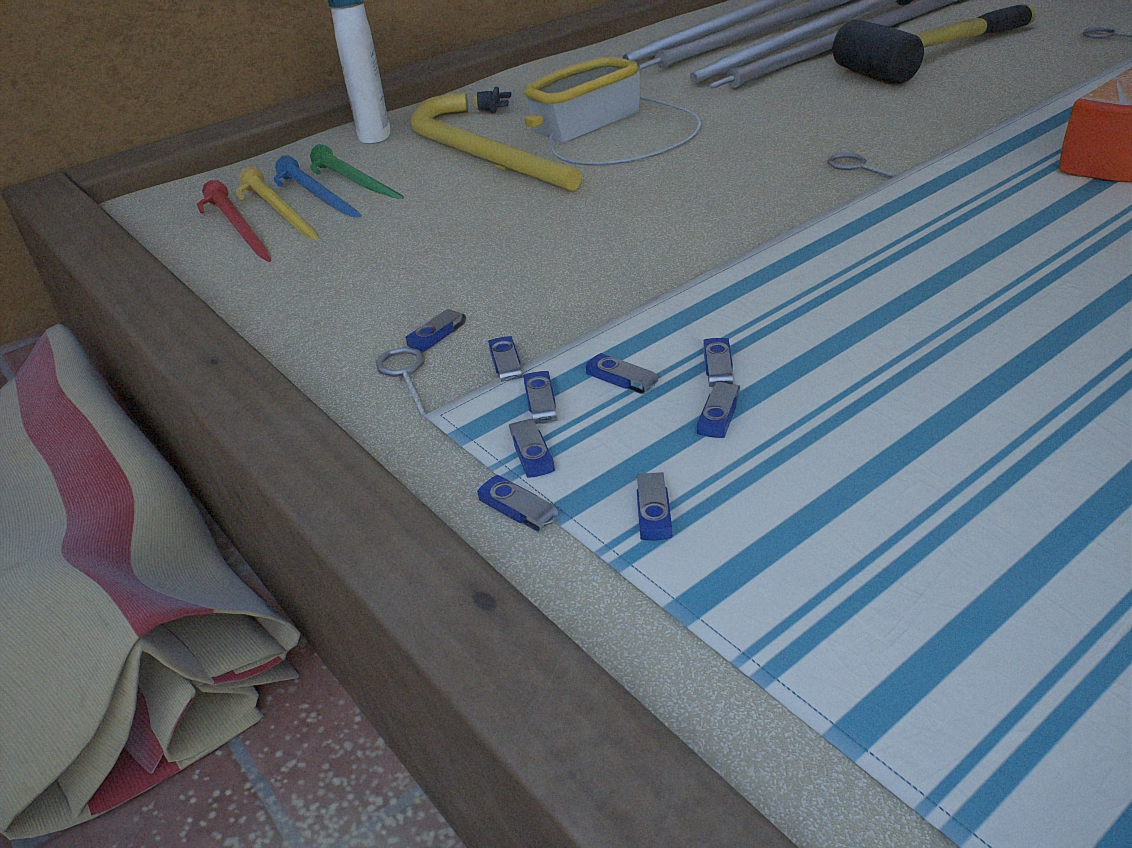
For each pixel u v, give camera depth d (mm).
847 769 442
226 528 816
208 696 698
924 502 575
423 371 743
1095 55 1187
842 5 1455
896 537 554
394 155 1120
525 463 622
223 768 657
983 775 431
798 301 772
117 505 761
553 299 819
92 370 929
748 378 693
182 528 776
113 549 723
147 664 665
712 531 570
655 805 407
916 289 771
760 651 497
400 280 870
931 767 436
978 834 410
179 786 648
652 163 1031
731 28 1327
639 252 875
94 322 912
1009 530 550
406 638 494
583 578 553
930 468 598
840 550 549
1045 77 1135
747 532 567
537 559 568
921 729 452
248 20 1178
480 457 646
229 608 669
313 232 962
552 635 487
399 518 568
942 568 532
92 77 1098
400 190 1028
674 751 427
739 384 688
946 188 912
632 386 696
